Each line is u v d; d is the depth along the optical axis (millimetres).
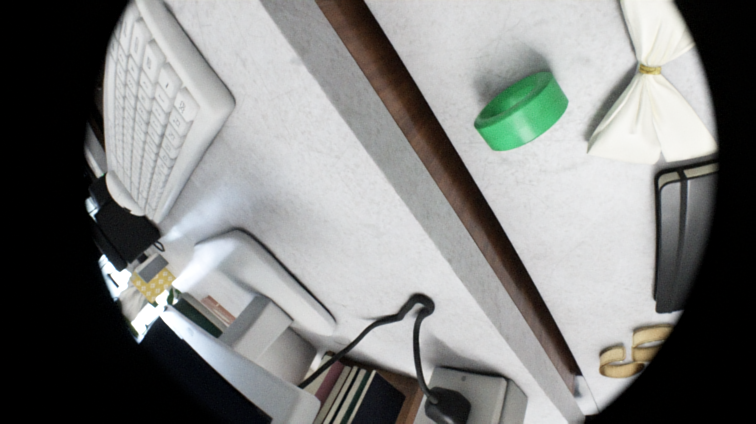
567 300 254
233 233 290
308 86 143
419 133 198
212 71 165
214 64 164
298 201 213
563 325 278
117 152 316
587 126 162
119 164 346
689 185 138
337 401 360
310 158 176
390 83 189
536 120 128
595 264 216
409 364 334
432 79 187
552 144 178
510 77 166
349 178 171
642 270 200
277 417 133
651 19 107
